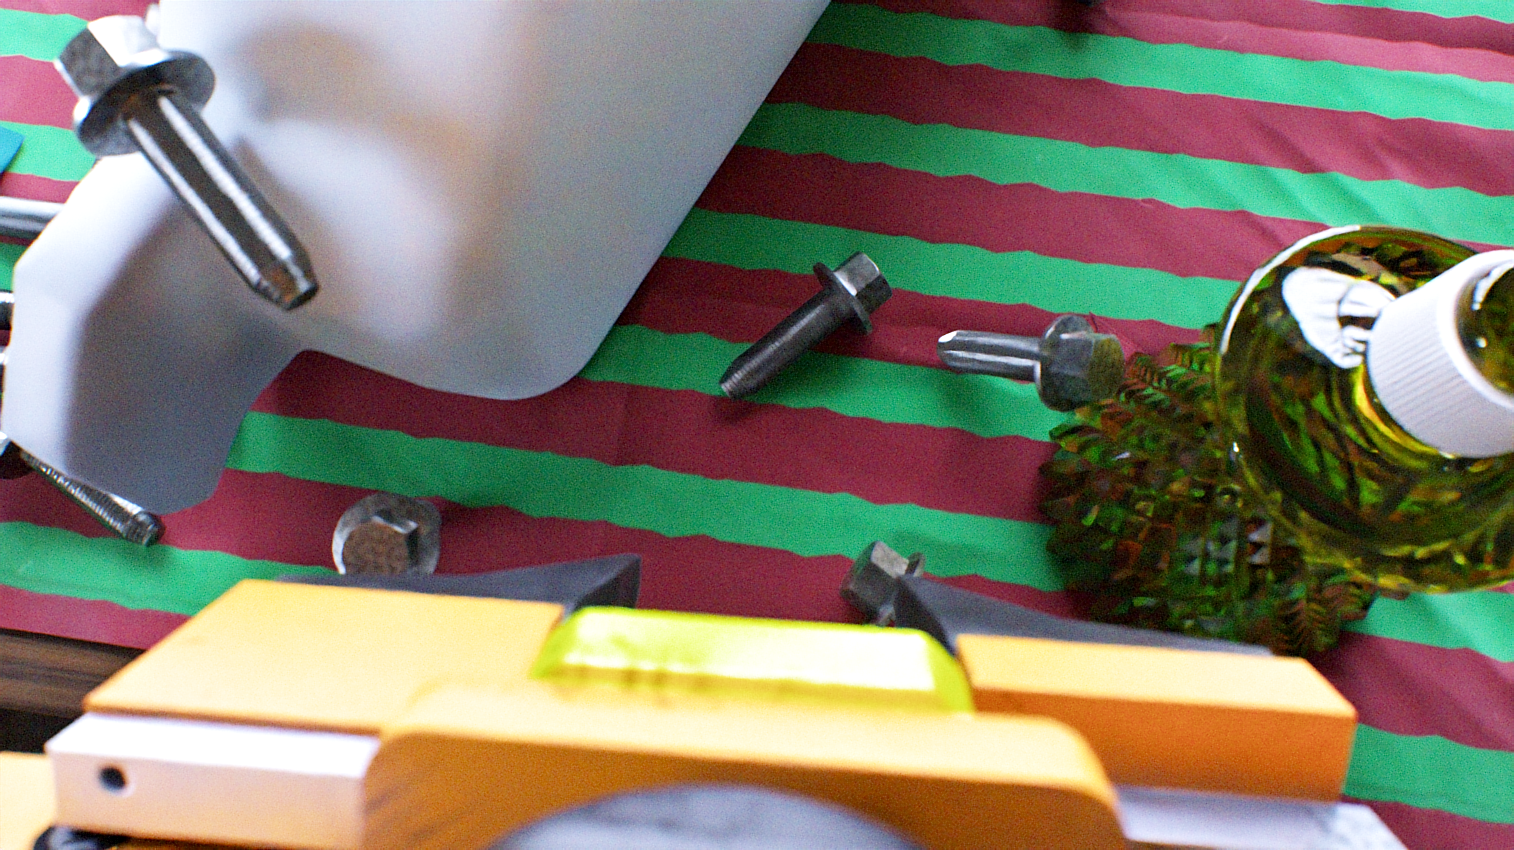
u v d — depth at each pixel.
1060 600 0.240
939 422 0.255
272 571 0.244
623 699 0.078
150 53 0.142
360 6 0.153
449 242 0.169
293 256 0.148
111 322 0.161
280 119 0.163
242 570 0.244
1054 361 0.223
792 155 0.277
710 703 0.078
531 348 0.210
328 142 0.163
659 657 0.081
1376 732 0.231
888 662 0.082
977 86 0.285
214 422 0.197
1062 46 0.288
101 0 0.296
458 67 0.155
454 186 0.164
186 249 0.168
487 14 0.151
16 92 0.286
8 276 0.269
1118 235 0.270
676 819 0.068
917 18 0.292
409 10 0.152
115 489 0.181
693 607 0.240
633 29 0.177
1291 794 0.104
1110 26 0.290
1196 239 0.270
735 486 0.249
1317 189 0.274
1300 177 0.275
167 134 0.146
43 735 1.151
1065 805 0.070
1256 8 0.292
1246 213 0.272
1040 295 0.265
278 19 0.156
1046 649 0.112
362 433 0.254
